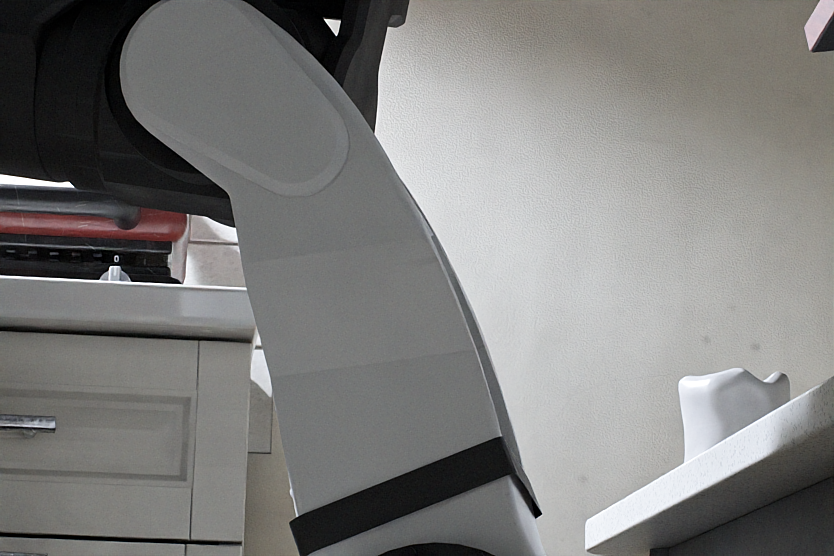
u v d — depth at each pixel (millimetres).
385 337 1098
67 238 1678
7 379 1520
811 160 2169
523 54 2158
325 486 1090
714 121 2166
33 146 1184
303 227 1098
